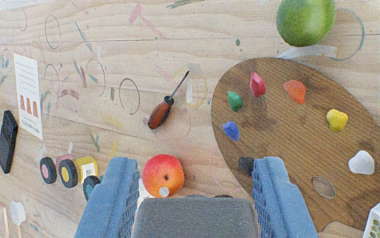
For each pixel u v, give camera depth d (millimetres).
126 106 879
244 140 654
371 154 510
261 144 630
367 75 501
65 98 1071
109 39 882
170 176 732
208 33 676
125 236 147
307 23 484
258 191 167
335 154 545
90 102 984
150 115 781
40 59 1138
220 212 97
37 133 1233
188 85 730
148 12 775
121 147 920
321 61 541
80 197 1105
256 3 599
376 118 503
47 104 1154
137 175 176
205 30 679
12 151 1393
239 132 658
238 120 655
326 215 570
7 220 1577
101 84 935
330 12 485
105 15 878
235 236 89
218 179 716
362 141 515
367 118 506
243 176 668
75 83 1020
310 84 554
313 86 551
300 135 578
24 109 1273
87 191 918
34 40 1145
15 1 3092
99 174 1011
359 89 511
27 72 1211
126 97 873
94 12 906
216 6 654
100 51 915
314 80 549
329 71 536
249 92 630
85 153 1044
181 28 719
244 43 627
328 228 576
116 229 135
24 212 1423
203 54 692
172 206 99
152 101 812
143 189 837
